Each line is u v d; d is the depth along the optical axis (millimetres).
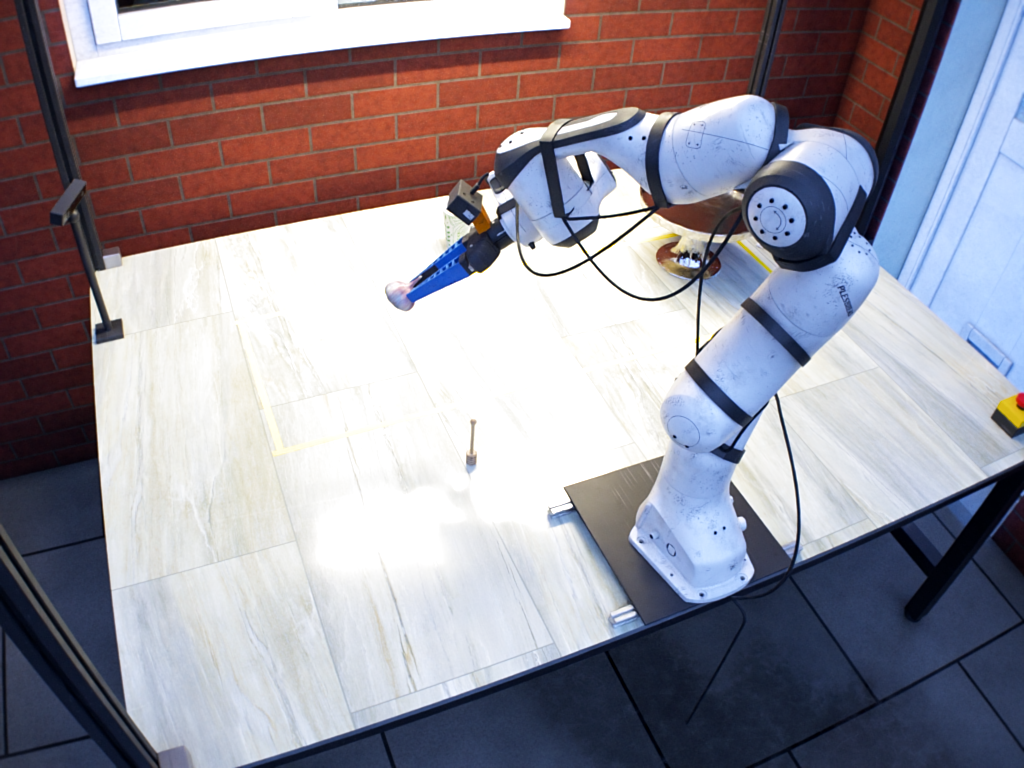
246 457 1436
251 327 1698
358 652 1175
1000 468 1524
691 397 1034
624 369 1672
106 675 1868
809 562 1393
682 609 1233
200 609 1205
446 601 1250
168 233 1989
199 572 1254
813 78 2452
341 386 1585
